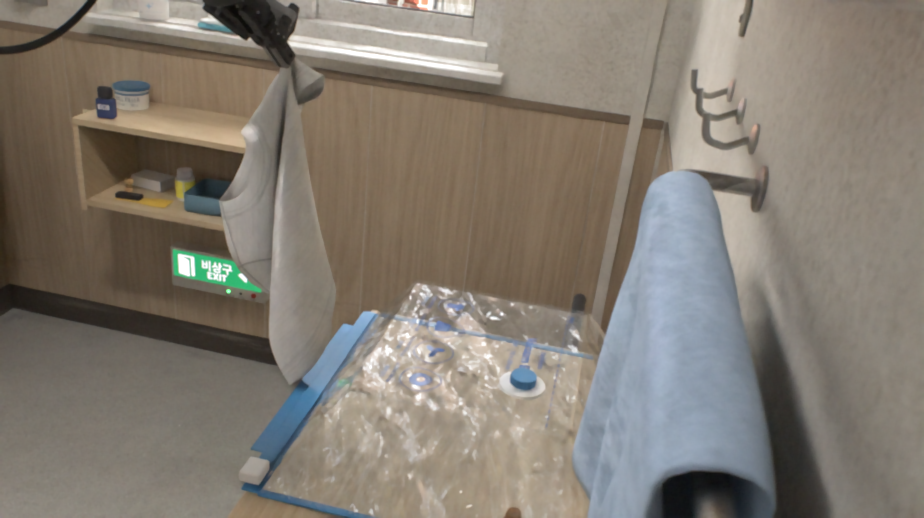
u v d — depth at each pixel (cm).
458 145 203.7
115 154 216.4
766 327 56.3
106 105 198.5
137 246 239.4
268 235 100.5
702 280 44.3
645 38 183.2
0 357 234.8
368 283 226.4
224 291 233.6
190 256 231.2
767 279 58.8
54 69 221.2
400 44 203.7
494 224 210.3
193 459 203.1
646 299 45.9
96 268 246.3
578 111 192.9
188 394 227.6
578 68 189.3
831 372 40.9
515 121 197.8
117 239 240.0
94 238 241.8
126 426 212.2
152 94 217.5
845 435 37.3
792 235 53.9
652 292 45.4
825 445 39.7
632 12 181.6
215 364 242.6
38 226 244.7
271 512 85.9
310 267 101.6
